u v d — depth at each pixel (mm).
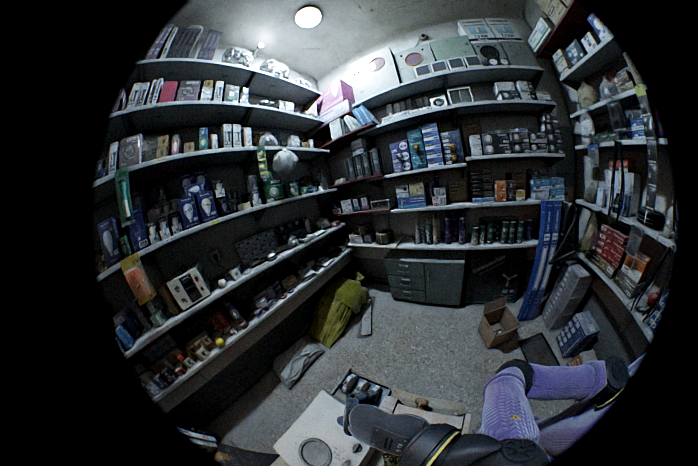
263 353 780
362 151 1320
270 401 417
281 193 976
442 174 1334
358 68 1037
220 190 568
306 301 1427
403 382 736
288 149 991
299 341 1059
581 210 622
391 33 870
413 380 739
